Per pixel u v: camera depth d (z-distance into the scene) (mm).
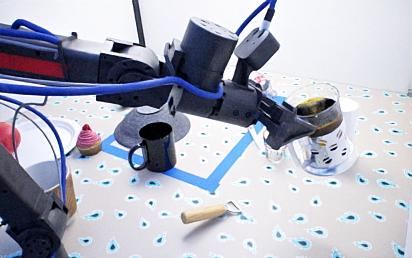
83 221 663
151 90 375
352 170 745
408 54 975
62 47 354
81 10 1170
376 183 706
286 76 1192
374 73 1050
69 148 851
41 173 659
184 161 807
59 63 357
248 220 640
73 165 820
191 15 1280
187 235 618
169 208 679
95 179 770
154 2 1336
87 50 363
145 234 626
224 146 851
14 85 242
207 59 369
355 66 1068
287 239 598
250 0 1132
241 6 1159
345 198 674
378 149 804
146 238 618
